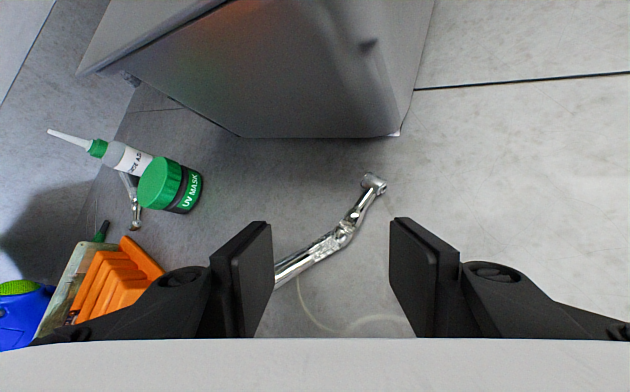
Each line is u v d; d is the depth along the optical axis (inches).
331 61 3.05
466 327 2.02
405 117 4.95
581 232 3.17
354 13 2.53
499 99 4.13
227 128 6.93
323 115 4.55
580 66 3.67
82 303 8.02
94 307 7.31
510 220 3.59
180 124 10.42
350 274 4.64
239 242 2.76
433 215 4.16
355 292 4.49
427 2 4.55
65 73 12.68
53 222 13.38
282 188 6.21
